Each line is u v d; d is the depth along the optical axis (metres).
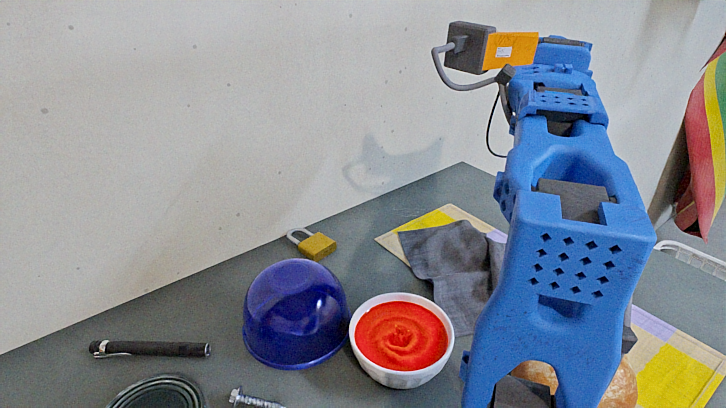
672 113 1.438
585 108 0.258
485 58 0.335
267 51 0.480
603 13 0.887
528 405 0.226
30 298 0.437
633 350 0.426
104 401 0.391
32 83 0.364
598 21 0.888
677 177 1.847
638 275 0.161
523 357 0.201
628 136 1.275
